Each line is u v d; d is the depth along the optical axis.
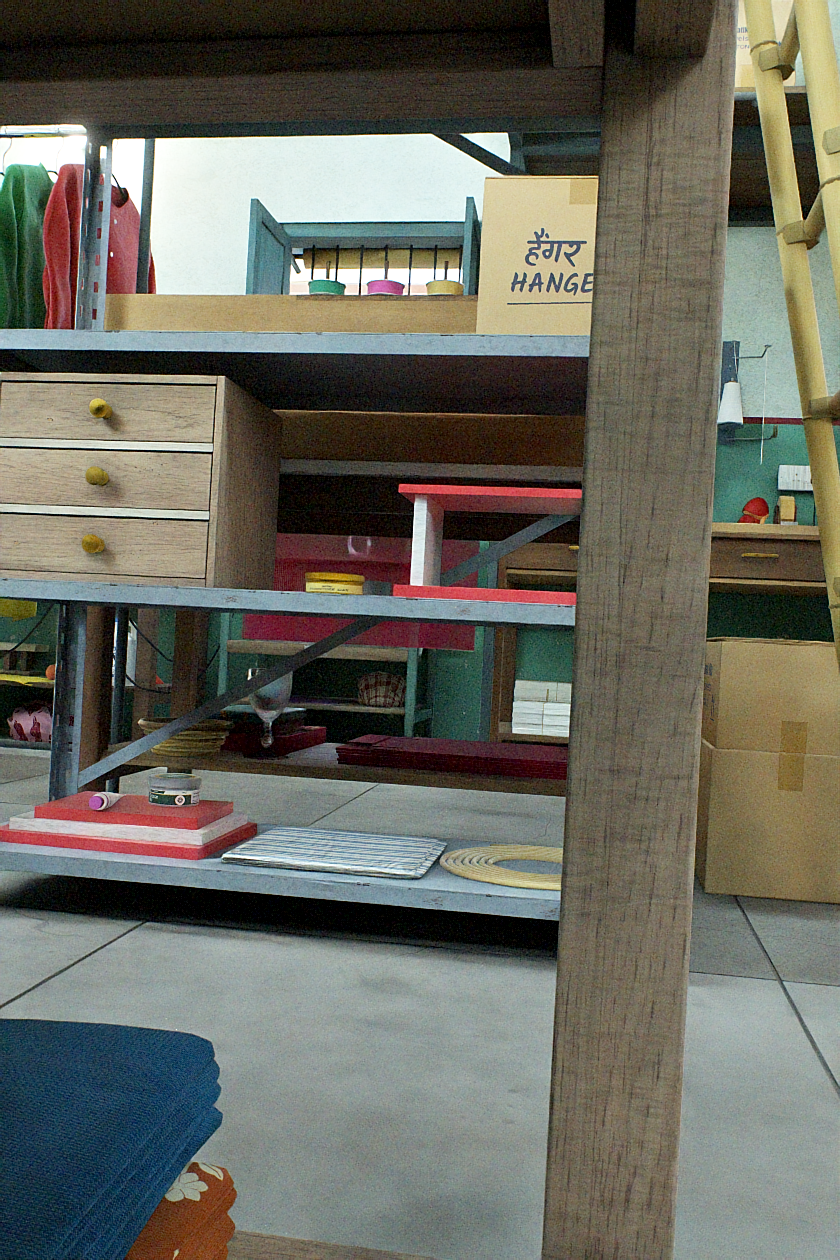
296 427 2.074
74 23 0.515
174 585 1.644
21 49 0.534
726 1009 1.425
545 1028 1.317
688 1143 1.027
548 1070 1.186
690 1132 1.051
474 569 1.982
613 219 0.484
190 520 1.665
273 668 2.036
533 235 1.616
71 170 2.348
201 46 0.520
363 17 0.497
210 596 1.625
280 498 2.105
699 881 2.227
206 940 1.613
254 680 2.041
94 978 1.412
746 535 3.524
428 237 4.382
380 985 1.447
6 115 0.570
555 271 1.611
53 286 2.296
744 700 2.121
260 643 3.889
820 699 2.102
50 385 1.681
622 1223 0.477
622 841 0.479
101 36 0.525
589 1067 0.480
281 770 2.097
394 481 2.072
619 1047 0.478
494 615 1.561
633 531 0.481
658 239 0.481
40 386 1.683
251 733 2.304
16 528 1.685
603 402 0.484
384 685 3.956
